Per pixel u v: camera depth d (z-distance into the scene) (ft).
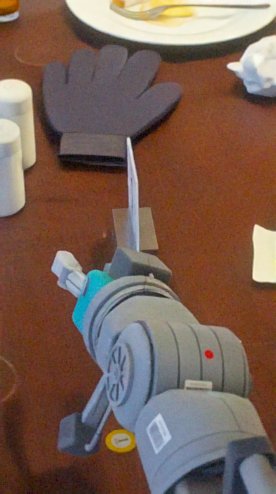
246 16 4.725
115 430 2.946
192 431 2.083
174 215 3.703
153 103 4.137
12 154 3.559
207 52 4.579
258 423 2.154
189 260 3.520
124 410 2.278
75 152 3.874
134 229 3.429
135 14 4.774
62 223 3.658
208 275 3.464
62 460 2.872
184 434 2.086
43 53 4.548
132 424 2.268
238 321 3.301
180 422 2.109
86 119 4.042
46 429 2.954
